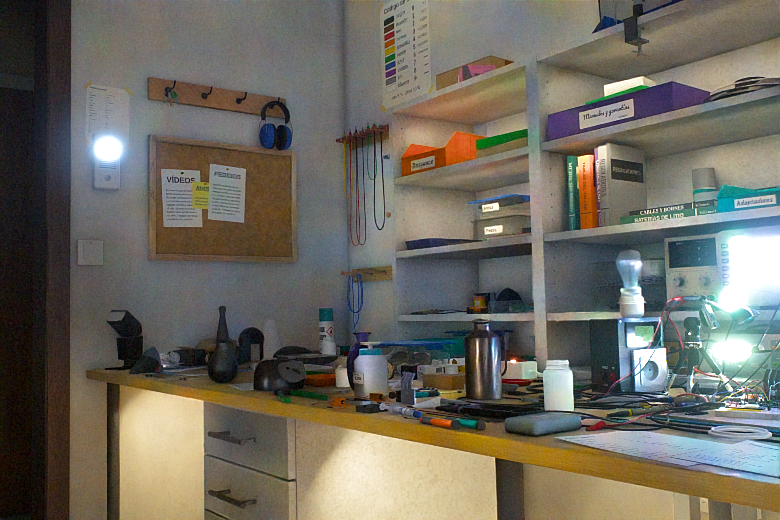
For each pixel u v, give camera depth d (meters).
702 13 1.655
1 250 3.669
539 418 1.081
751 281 1.516
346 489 1.646
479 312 2.176
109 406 2.552
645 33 1.770
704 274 1.614
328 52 3.292
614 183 1.827
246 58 3.056
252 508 1.688
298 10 3.216
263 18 3.114
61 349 2.563
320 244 3.203
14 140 3.736
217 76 2.976
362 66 3.224
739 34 1.792
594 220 1.851
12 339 3.671
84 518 2.578
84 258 2.623
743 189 1.635
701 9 1.633
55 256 2.571
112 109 2.724
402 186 2.435
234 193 2.968
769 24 1.731
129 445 2.682
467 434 1.103
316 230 3.196
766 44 1.840
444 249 2.220
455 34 2.764
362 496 1.669
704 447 0.946
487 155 2.125
